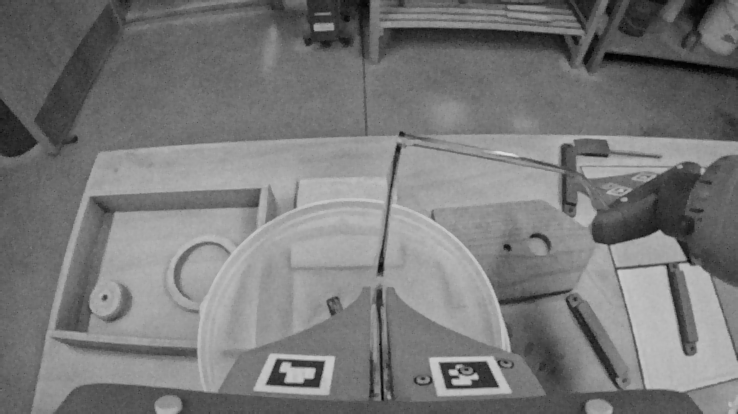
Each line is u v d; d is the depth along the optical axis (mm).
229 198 504
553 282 471
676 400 78
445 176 561
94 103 1834
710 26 1863
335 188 544
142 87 1880
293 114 1773
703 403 399
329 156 575
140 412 71
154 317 447
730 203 227
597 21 1714
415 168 567
